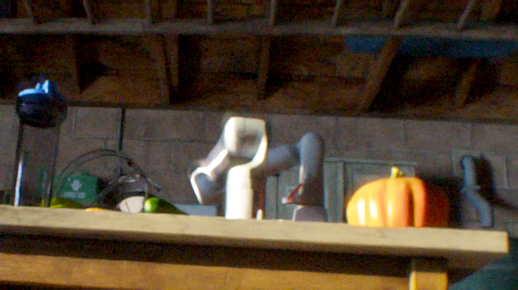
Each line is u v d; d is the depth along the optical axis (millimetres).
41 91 1633
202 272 1517
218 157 1922
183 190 4619
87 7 3498
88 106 4860
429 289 1431
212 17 3482
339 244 1427
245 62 4760
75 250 1566
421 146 4487
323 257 1491
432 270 1439
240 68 4807
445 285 1428
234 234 1454
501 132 4439
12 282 1579
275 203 4239
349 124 4586
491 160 4402
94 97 4987
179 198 4609
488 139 4439
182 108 4767
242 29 3522
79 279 1548
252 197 1740
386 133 4539
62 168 4766
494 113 4586
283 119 4654
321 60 4654
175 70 4740
